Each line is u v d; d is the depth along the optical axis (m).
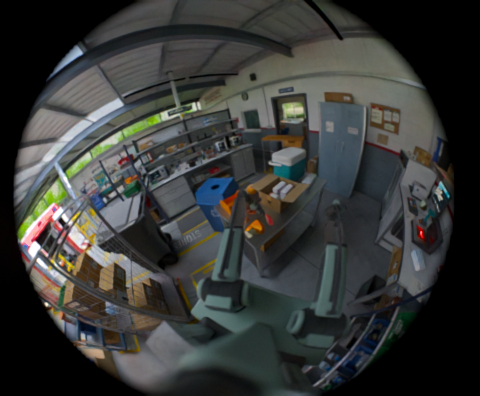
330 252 0.336
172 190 2.423
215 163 3.436
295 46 1.233
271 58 1.839
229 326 0.321
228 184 1.699
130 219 1.143
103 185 4.457
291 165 1.194
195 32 0.652
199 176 2.774
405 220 0.450
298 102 5.431
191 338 0.169
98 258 1.901
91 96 0.950
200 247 1.956
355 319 0.465
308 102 2.029
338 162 1.888
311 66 1.376
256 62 2.197
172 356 0.104
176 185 2.433
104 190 4.330
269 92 2.637
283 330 0.267
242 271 1.499
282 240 1.515
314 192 1.160
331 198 2.136
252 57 1.984
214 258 1.745
